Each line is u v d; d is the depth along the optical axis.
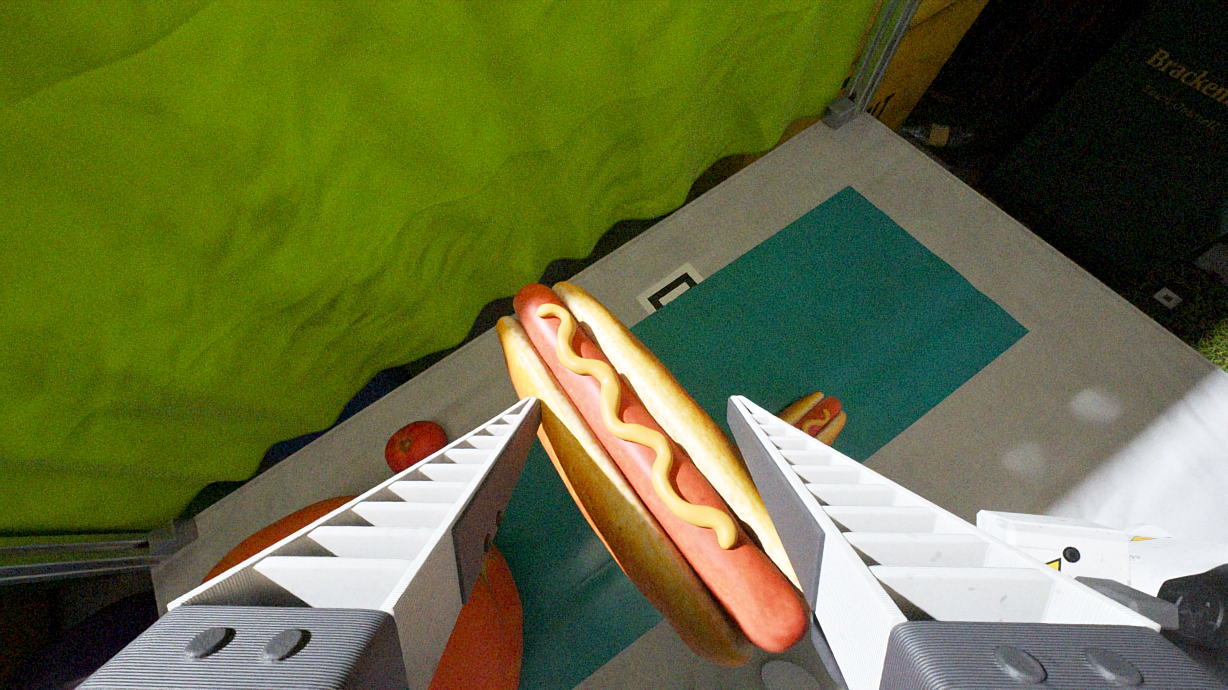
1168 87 0.909
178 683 0.052
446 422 0.520
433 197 0.394
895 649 0.057
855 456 0.456
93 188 0.253
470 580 0.087
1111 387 0.454
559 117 0.392
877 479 0.094
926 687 0.051
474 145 0.370
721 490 0.133
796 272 0.540
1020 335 0.483
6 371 0.298
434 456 0.109
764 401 0.484
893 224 0.551
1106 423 0.442
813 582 0.080
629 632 0.420
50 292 0.277
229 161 0.273
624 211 0.583
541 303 0.169
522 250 0.509
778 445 0.115
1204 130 0.899
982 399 0.464
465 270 0.500
